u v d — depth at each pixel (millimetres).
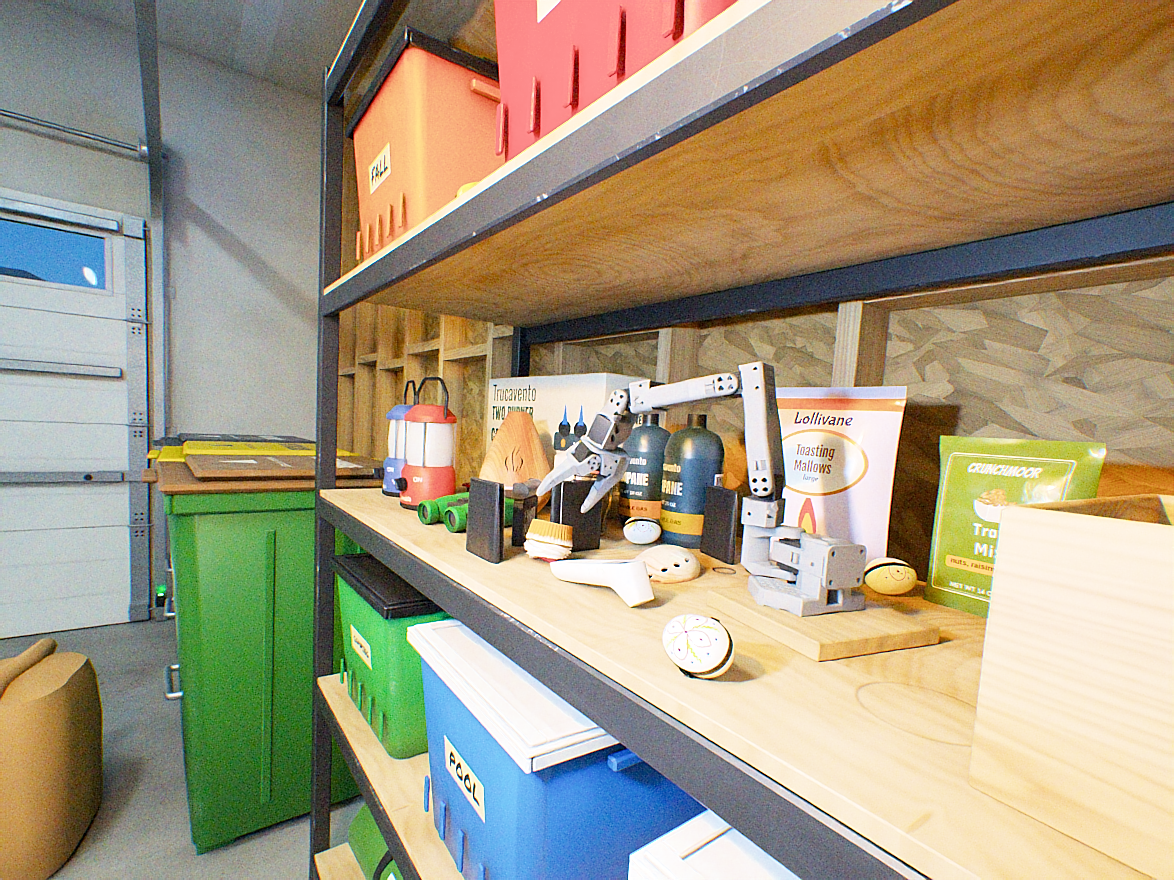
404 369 2543
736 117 458
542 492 725
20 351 2678
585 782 630
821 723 376
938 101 423
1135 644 261
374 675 1088
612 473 727
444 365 2198
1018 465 609
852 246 751
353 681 1228
